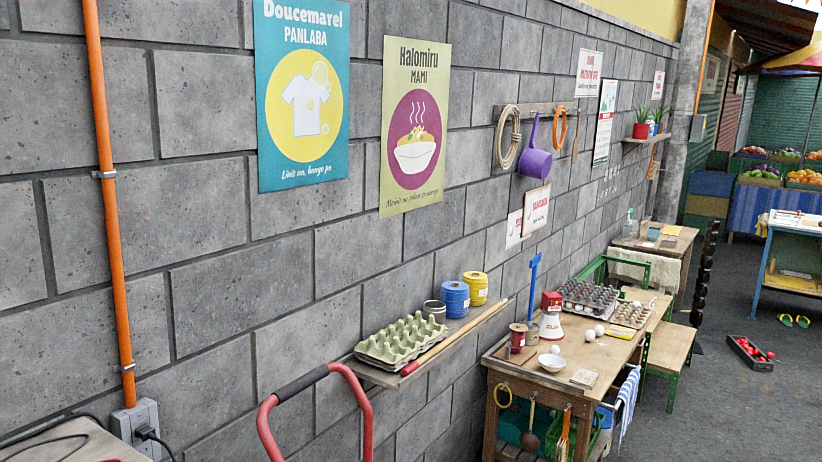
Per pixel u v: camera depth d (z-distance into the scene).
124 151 0.955
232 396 1.265
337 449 1.653
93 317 0.963
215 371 1.210
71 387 0.953
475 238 2.185
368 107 1.485
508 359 2.378
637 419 3.119
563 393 2.229
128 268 1.000
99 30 0.886
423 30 1.633
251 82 1.152
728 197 6.794
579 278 3.490
